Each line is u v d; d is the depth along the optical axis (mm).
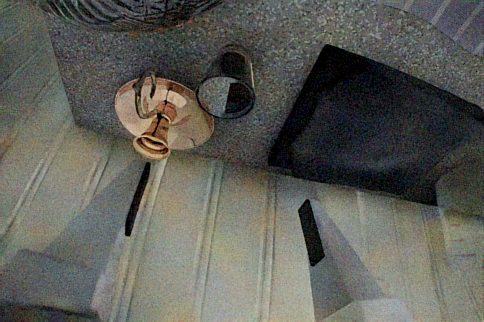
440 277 366
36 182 286
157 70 260
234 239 326
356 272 88
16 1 484
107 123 338
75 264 53
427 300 335
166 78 268
